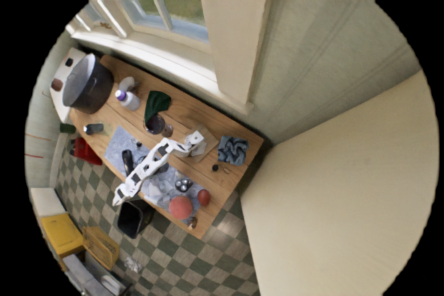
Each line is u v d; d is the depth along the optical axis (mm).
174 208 619
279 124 544
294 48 208
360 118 177
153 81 779
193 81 513
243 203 641
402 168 76
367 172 123
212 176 731
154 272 1489
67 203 1561
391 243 53
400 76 101
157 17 586
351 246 91
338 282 75
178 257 1517
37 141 933
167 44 532
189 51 526
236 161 718
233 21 193
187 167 735
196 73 517
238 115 728
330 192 171
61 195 1572
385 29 65
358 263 71
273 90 368
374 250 65
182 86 783
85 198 1576
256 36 204
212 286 1476
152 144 746
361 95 196
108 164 738
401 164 79
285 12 150
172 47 529
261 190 503
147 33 541
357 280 59
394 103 107
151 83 778
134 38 542
